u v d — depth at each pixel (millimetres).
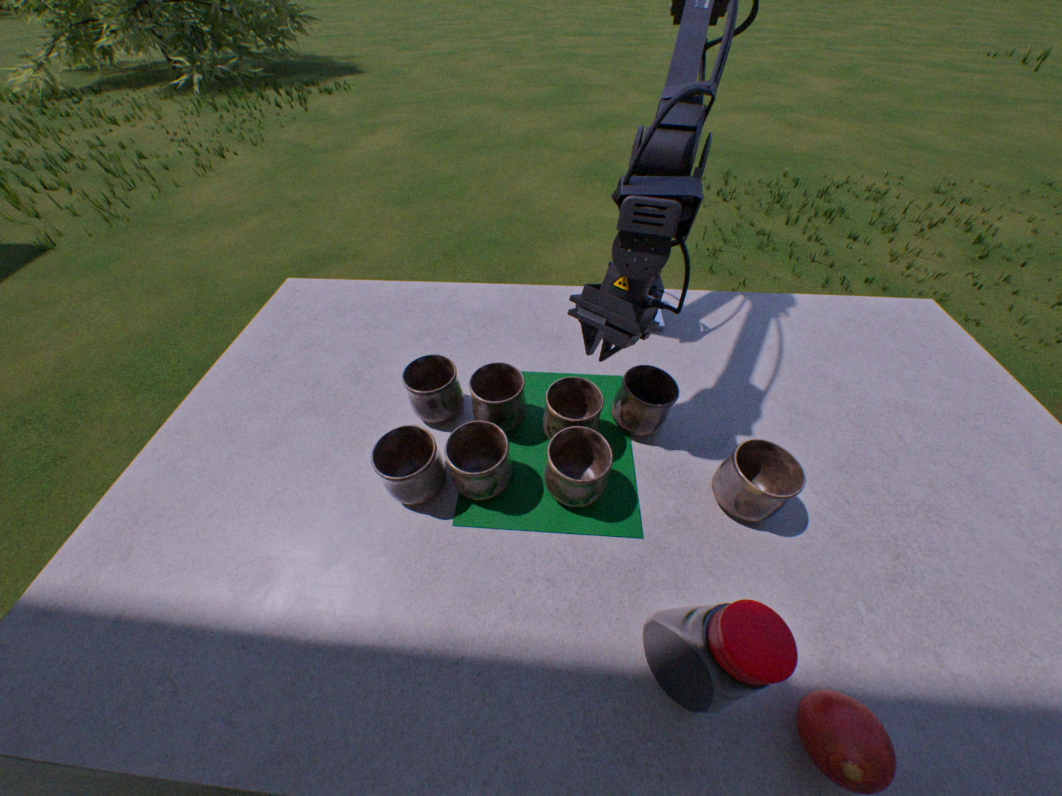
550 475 471
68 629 418
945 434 577
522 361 692
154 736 359
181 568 461
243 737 359
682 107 377
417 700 377
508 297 821
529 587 445
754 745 352
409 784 338
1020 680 378
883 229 2513
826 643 403
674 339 726
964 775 334
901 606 425
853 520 491
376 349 718
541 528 488
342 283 865
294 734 360
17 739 357
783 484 477
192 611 430
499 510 504
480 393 596
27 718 367
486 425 496
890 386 642
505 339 732
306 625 421
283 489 530
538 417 605
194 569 461
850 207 2647
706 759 346
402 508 510
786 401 623
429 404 550
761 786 334
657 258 363
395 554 471
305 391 650
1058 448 557
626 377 551
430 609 430
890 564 455
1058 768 335
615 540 479
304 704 375
